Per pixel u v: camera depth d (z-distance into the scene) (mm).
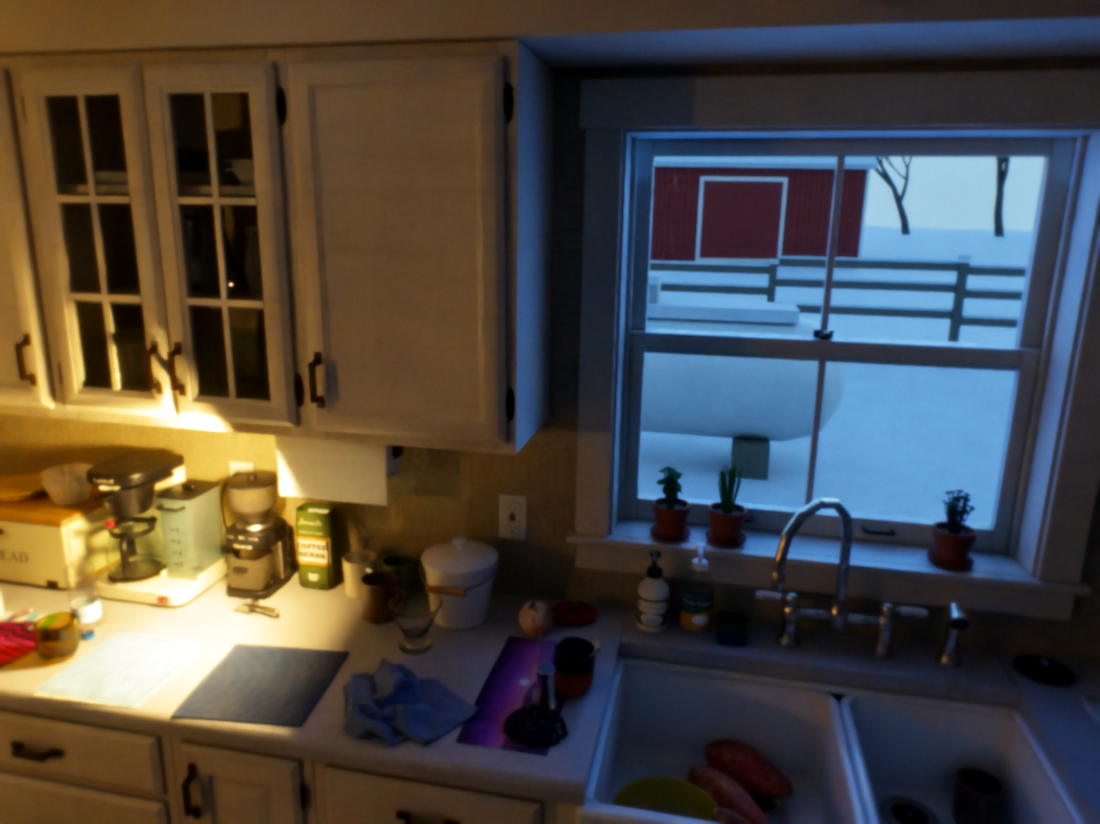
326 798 1451
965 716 1613
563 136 1682
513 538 1924
